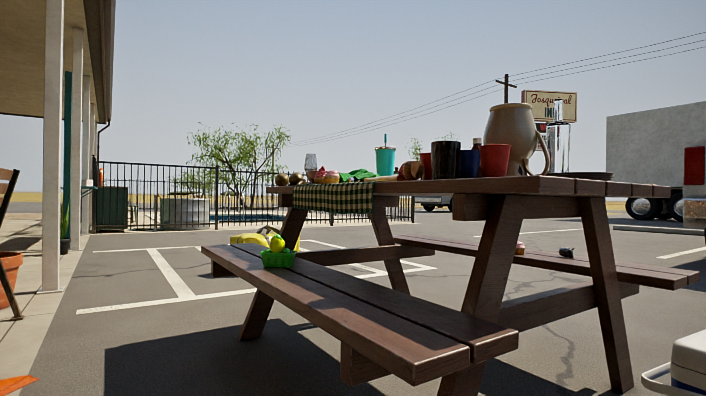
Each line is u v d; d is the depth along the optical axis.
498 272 0.879
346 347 0.709
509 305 0.975
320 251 1.902
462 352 0.600
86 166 6.054
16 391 1.236
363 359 0.712
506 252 0.895
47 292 2.455
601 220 1.170
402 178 1.177
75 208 4.307
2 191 1.831
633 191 0.963
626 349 1.293
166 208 7.021
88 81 6.050
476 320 0.743
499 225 0.879
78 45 4.298
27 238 5.380
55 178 2.491
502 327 0.704
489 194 0.917
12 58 5.296
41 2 3.724
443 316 0.766
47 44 2.455
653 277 1.196
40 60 5.373
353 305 0.835
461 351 0.599
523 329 1.006
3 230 6.435
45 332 1.770
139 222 8.824
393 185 1.085
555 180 0.749
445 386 0.814
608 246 1.200
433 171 1.002
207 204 7.408
